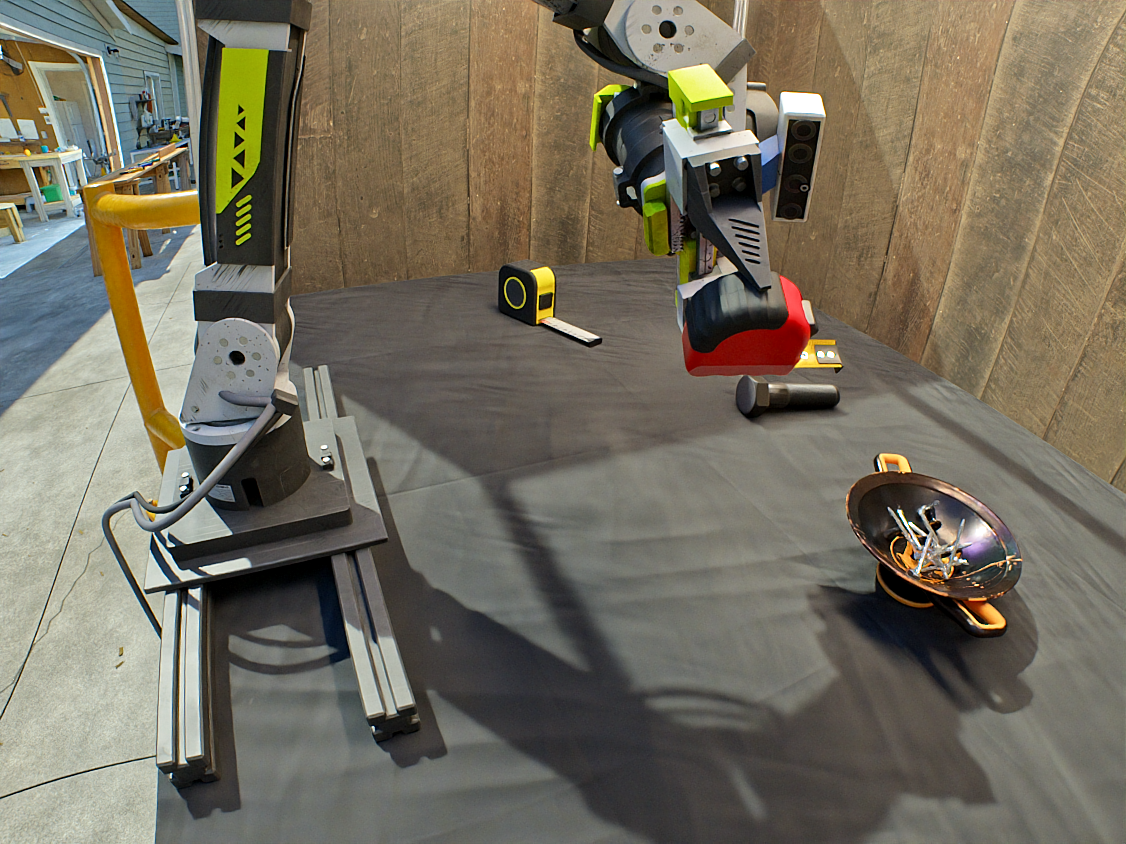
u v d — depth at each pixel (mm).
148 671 1225
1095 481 603
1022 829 270
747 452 614
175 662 314
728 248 269
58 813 909
